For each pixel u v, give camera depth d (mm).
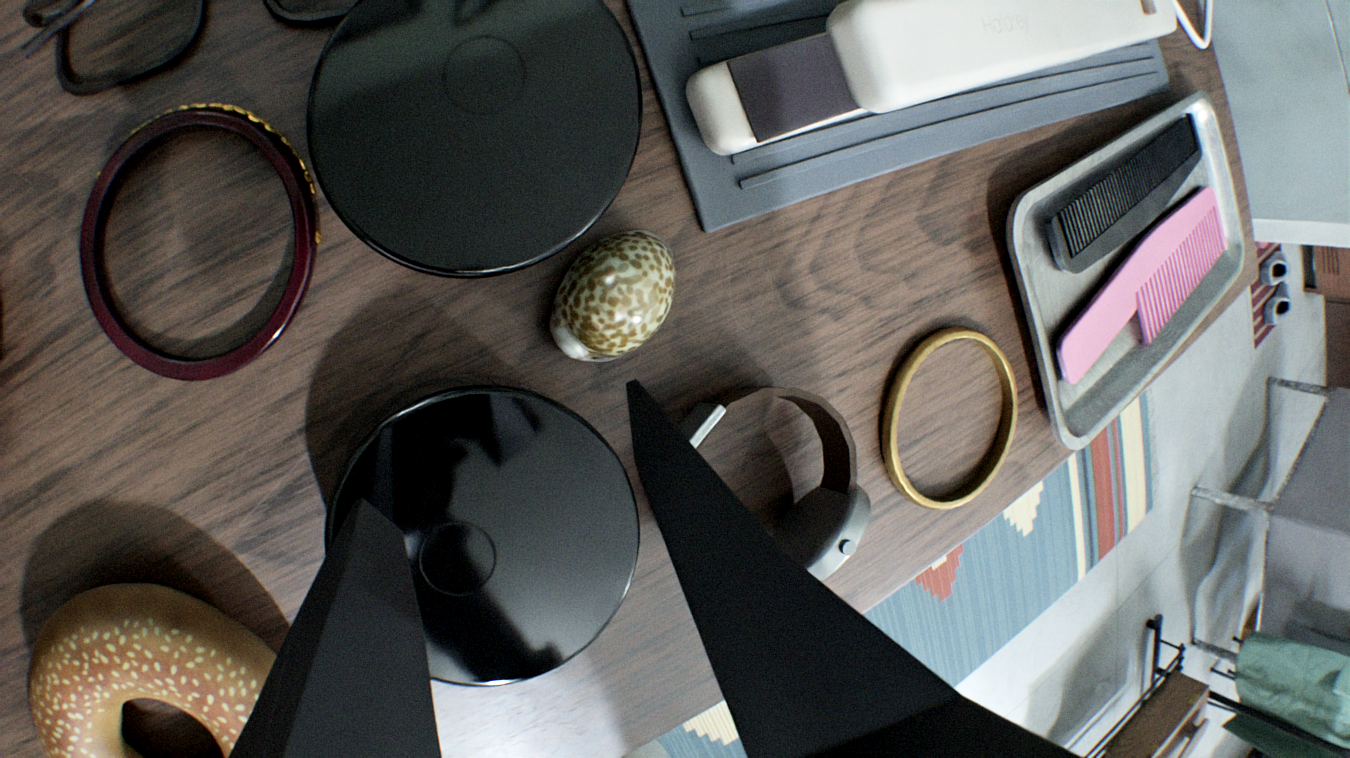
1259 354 1827
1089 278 290
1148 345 312
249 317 171
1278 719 1377
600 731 227
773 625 60
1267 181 361
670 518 75
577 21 162
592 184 172
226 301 168
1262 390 1869
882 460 256
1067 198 279
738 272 225
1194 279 326
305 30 165
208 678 147
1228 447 1782
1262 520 2033
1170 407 1577
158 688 141
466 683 177
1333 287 1843
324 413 183
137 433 161
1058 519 1416
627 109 171
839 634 56
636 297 187
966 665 1365
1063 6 185
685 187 215
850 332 244
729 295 225
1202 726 1398
